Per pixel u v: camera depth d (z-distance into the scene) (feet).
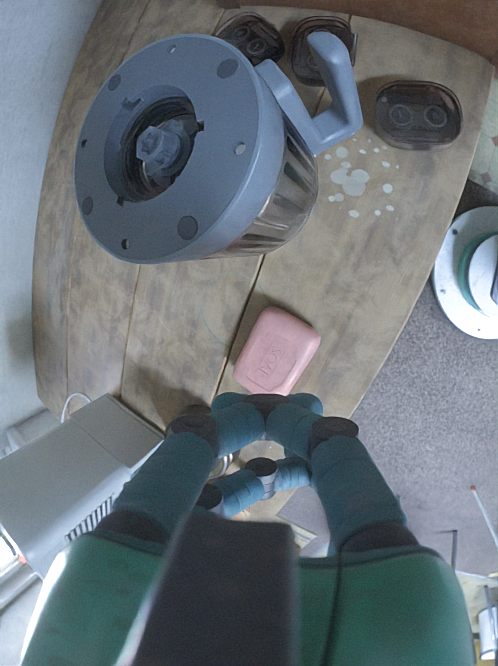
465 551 3.388
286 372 0.857
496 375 2.802
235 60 0.320
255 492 0.374
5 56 0.676
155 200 0.435
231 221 0.420
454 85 0.510
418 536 3.739
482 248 2.259
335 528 0.183
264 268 0.895
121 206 0.467
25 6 0.563
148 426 1.281
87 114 0.453
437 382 3.173
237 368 0.931
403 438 3.521
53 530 0.667
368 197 0.717
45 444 0.945
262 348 0.866
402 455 3.578
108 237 0.496
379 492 0.193
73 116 1.075
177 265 1.022
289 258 0.855
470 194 2.496
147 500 0.193
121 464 1.032
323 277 0.828
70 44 0.912
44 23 0.710
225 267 0.947
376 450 3.730
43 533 0.636
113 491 0.947
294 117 0.469
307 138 0.589
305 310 0.875
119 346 1.265
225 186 0.383
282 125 0.408
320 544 4.648
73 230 1.227
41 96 0.985
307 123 0.514
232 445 0.331
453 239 2.608
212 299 0.997
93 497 0.854
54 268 1.364
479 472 3.101
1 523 0.585
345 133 0.632
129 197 0.492
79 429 1.095
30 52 0.768
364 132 0.667
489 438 2.967
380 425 3.624
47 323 1.526
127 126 0.483
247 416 0.356
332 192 0.754
